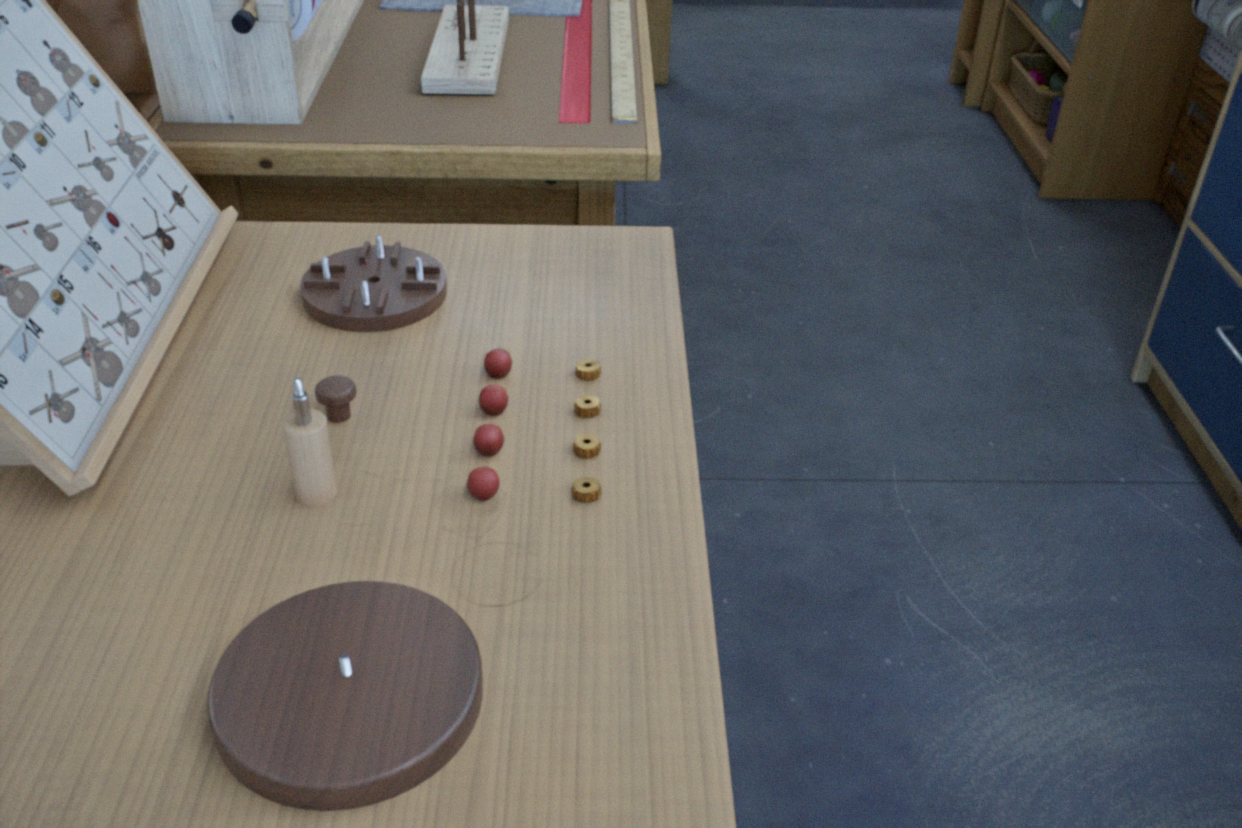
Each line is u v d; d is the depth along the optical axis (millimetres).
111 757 715
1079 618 2009
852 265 2974
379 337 1095
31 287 927
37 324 916
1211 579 2093
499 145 1351
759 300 2826
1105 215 3232
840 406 2487
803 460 2337
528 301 1153
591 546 875
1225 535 2188
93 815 683
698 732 741
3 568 842
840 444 2382
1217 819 1696
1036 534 2178
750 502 2231
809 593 2041
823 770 1748
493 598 830
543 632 805
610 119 1417
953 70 3970
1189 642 1970
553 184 1427
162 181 1155
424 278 1152
